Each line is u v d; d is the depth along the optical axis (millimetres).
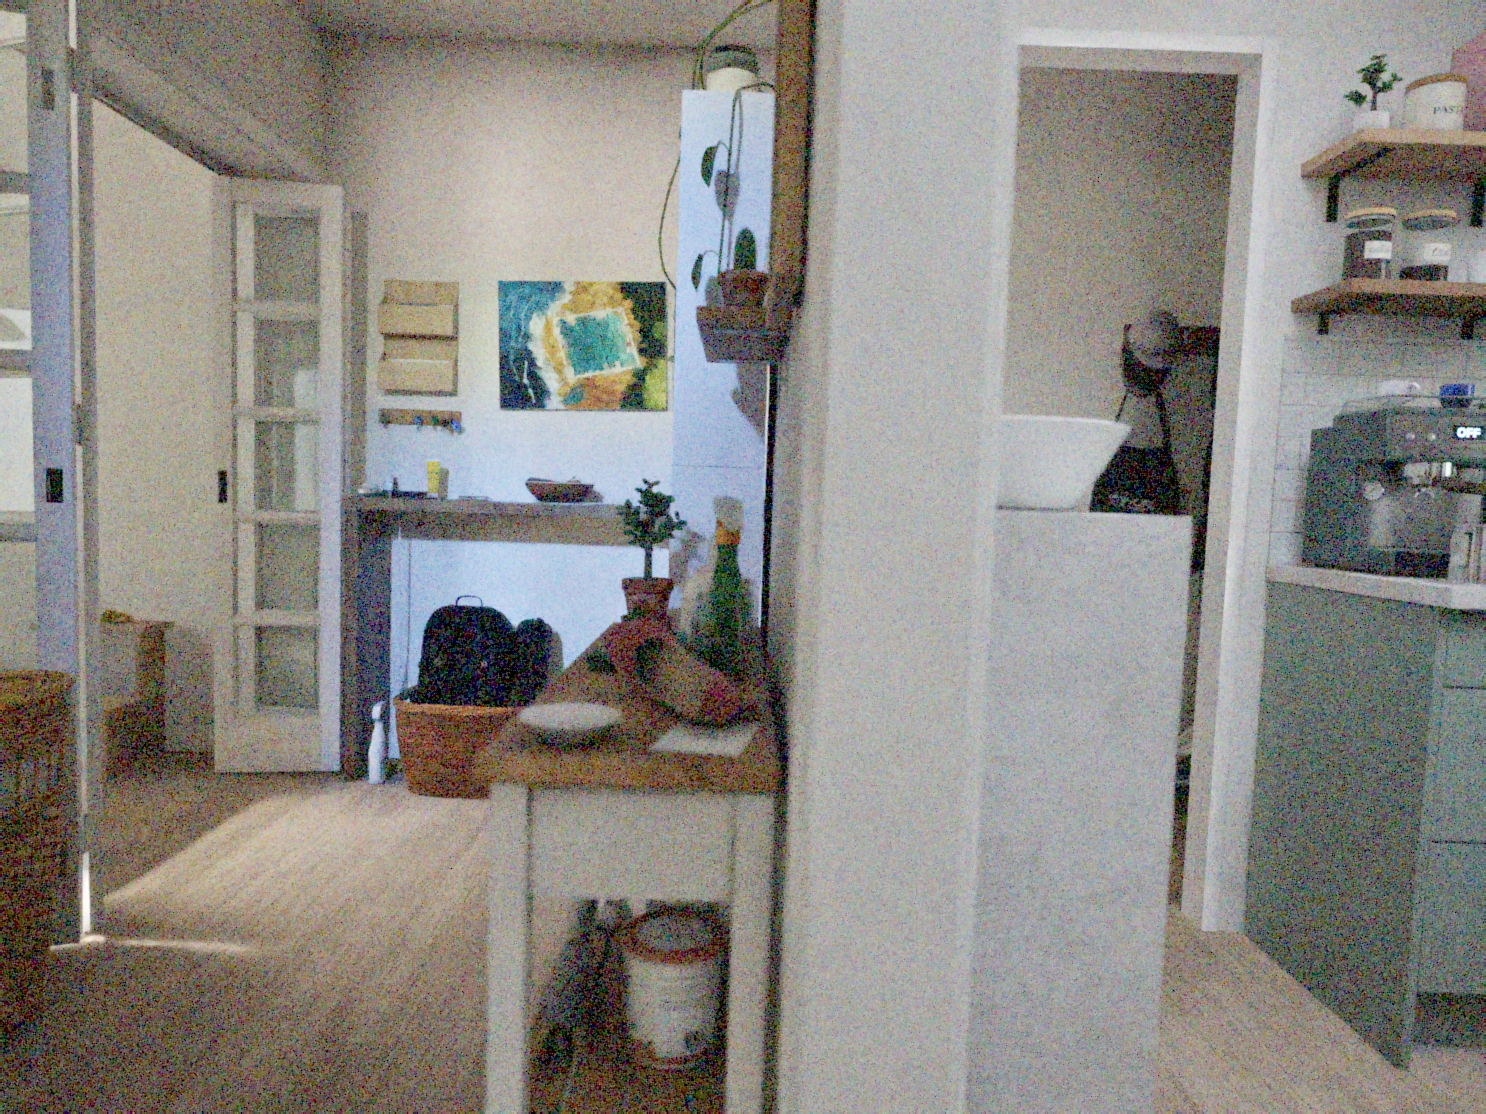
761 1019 854
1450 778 1795
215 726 3392
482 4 3273
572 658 3692
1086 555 948
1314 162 2227
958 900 713
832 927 714
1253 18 2258
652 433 3632
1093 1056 985
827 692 701
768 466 2193
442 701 3381
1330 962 2053
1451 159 2141
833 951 715
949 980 717
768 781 826
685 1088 939
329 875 2574
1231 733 2381
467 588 3671
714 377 1783
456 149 3554
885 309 681
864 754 704
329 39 3525
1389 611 1904
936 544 694
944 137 673
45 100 1990
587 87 3540
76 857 2117
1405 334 2312
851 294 681
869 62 669
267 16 3106
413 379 3545
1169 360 3407
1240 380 2317
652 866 851
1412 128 2148
